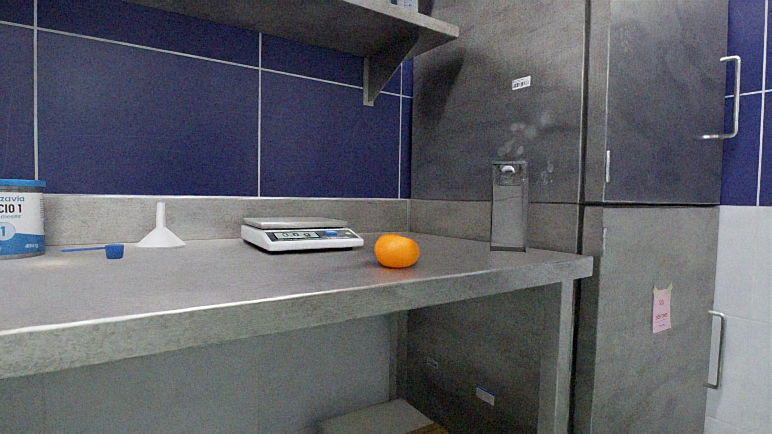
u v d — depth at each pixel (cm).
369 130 123.5
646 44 87.7
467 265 65.9
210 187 98.6
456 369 114.4
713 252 118.4
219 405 102.3
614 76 80.4
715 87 113.0
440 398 120.1
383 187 127.5
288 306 43.9
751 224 115.6
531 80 93.1
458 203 113.0
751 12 114.4
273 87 106.1
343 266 62.8
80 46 82.5
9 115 76.8
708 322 119.3
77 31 82.1
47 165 80.6
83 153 83.9
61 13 80.4
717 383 116.3
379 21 95.4
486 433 105.4
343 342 122.1
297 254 74.4
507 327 99.6
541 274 69.7
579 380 84.7
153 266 59.3
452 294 57.8
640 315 92.5
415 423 101.9
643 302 93.0
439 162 119.2
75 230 80.6
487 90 103.9
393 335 124.2
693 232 108.4
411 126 132.5
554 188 88.7
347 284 50.1
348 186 120.4
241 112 101.8
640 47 86.2
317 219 90.3
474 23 107.1
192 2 86.7
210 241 91.6
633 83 85.1
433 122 121.2
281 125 107.9
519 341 96.7
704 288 115.7
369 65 121.0
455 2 112.8
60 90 81.1
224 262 64.2
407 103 131.1
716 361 122.8
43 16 78.8
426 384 125.3
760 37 112.9
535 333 93.1
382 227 123.2
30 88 78.3
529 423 94.5
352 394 124.8
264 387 108.8
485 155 104.8
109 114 86.1
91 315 35.2
